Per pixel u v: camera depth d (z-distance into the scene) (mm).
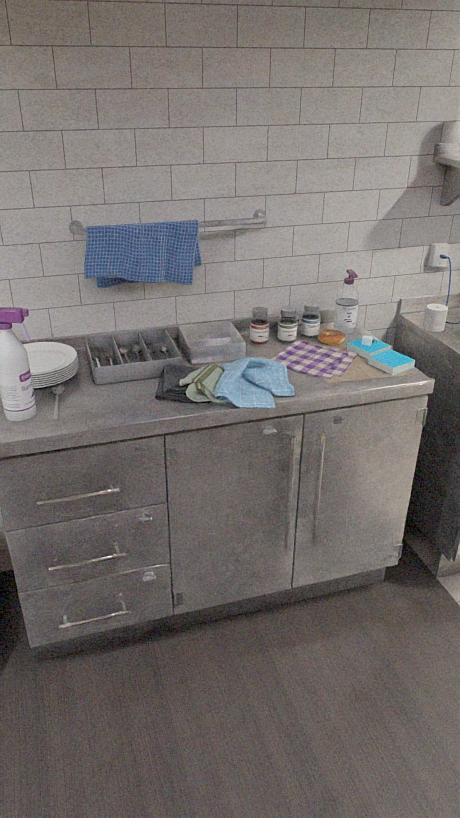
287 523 1987
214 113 1914
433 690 2020
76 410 1763
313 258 2237
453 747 1853
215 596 2111
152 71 1812
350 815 1685
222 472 1875
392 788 1748
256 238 2140
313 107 1992
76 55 1739
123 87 1809
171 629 2227
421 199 2253
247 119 1950
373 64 1984
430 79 2059
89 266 1937
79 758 1818
